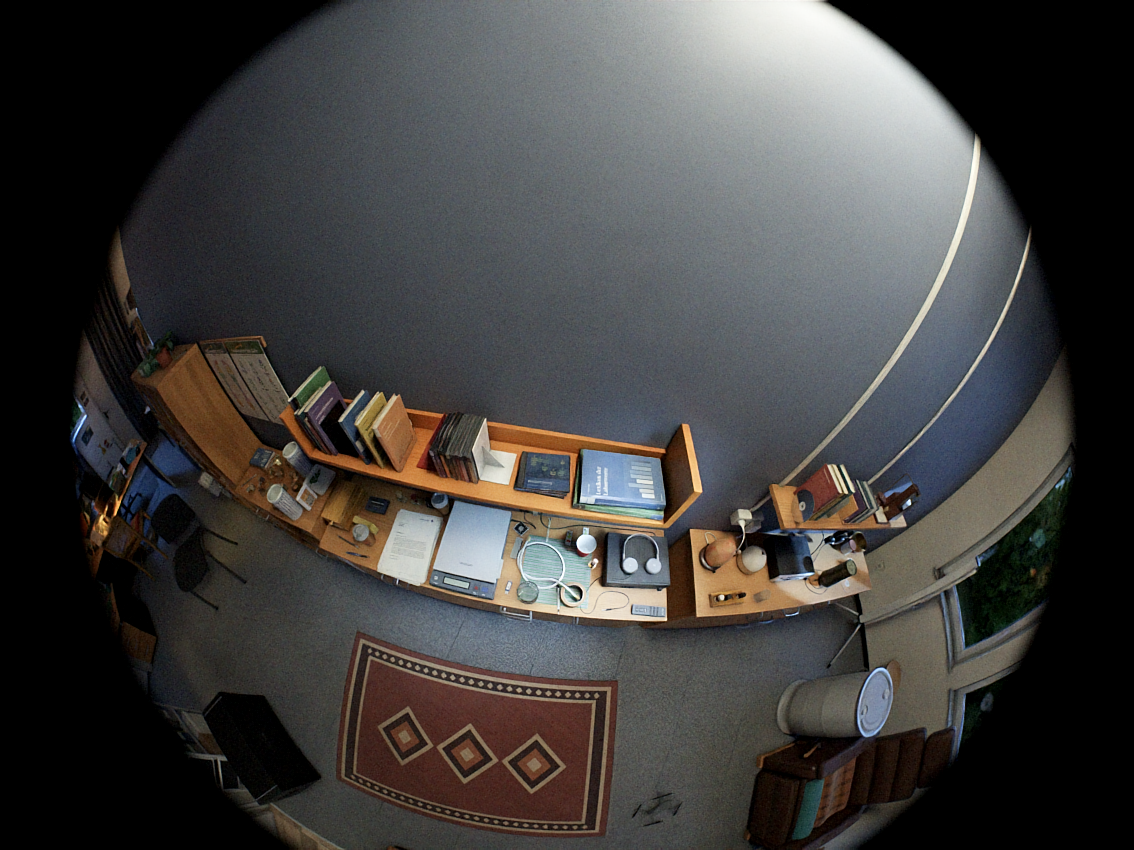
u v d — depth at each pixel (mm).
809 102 149
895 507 839
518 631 1513
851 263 355
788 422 710
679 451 748
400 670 1192
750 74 152
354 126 233
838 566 986
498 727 1083
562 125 289
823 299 435
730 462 873
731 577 1112
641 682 1359
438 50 147
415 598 1526
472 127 286
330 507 1006
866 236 298
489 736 1034
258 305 516
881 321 417
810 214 318
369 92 182
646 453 851
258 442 1135
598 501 725
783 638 1527
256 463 1043
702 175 326
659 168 331
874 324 430
